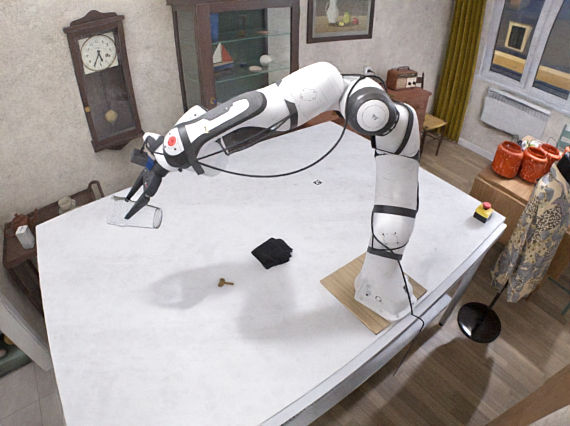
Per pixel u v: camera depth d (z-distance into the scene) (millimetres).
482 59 3327
